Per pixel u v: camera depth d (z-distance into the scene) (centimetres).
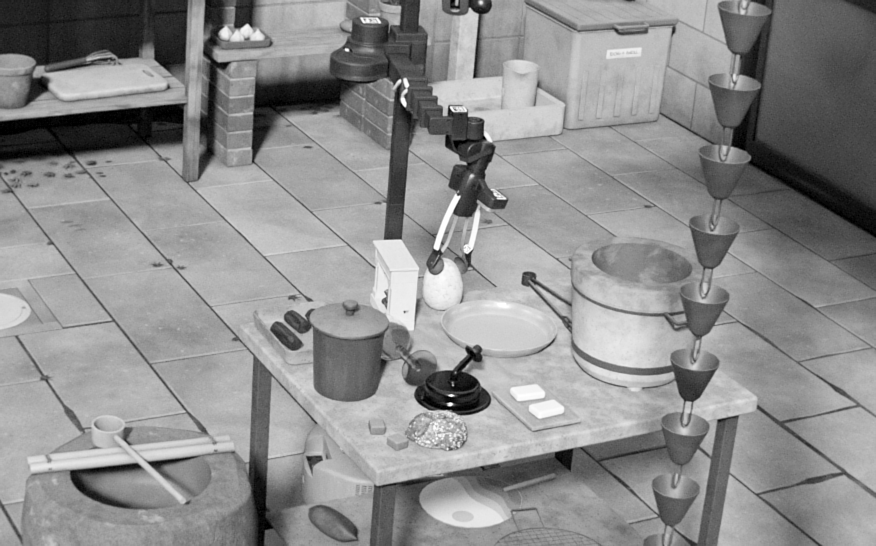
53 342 530.4
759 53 703.2
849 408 532.2
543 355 390.4
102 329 540.7
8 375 509.8
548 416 361.4
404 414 361.8
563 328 403.3
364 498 420.0
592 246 384.3
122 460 357.9
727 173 259.7
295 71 733.8
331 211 637.6
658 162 709.6
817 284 613.9
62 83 636.9
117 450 360.0
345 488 444.0
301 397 367.9
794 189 694.4
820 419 524.8
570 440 360.4
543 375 381.9
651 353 372.6
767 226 658.2
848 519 474.3
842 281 618.0
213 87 670.3
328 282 584.0
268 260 596.5
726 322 581.1
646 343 371.3
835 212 676.0
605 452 497.7
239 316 556.2
